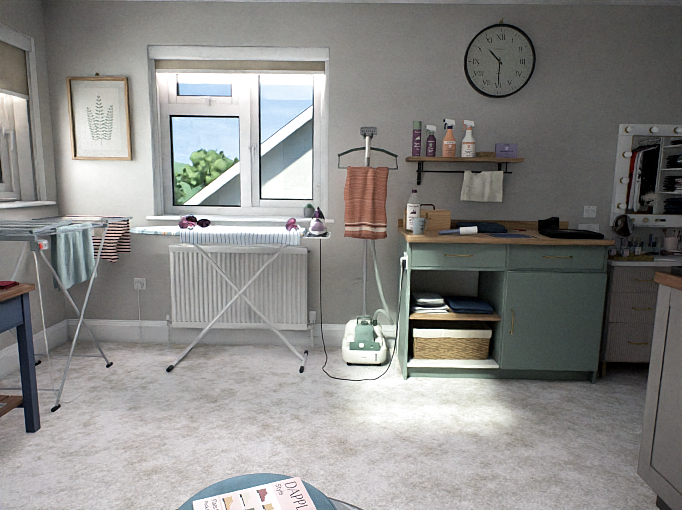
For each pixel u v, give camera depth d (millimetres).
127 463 2053
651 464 1799
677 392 1664
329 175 3371
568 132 3298
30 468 2008
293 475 1986
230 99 3492
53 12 3237
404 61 3246
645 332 2962
